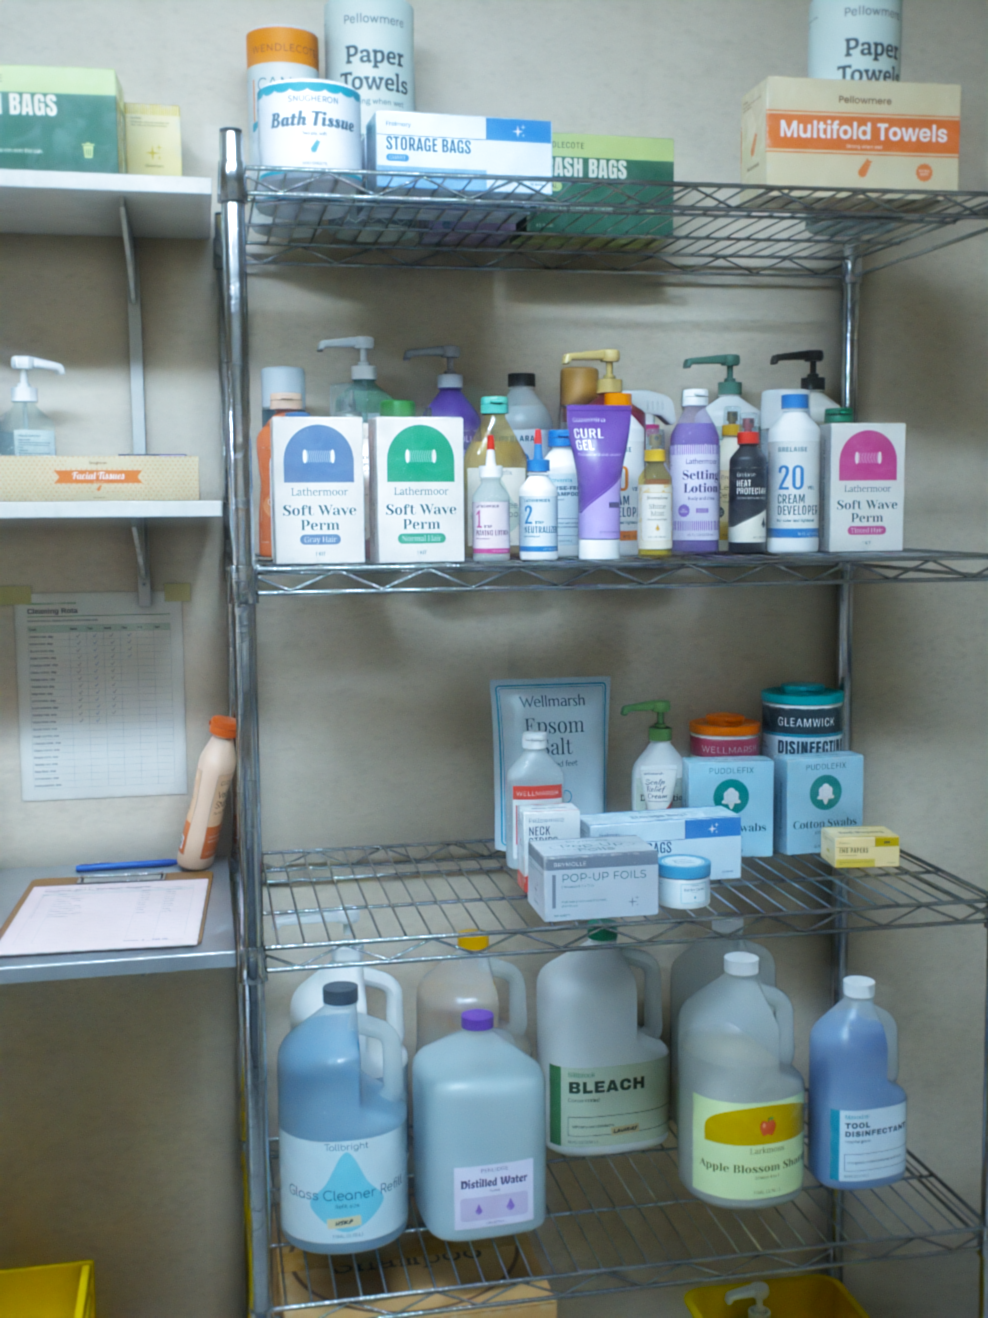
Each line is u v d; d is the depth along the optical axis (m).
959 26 2.102
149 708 1.970
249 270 1.939
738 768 1.929
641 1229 2.196
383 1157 1.722
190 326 1.931
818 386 2.016
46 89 1.637
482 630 2.053
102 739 1.962
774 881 1.838
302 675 2.008
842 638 2.126
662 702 1.984
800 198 1.664
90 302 1.903
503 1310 1.771
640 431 1.762
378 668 2.029
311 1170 1.708
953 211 2.129
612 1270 1.689
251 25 1.909
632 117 2.021
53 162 1.645
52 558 1.927
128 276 1.898
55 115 1.641
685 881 1.694
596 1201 2.176
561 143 1.861
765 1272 1.729
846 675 2.131
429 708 2.049
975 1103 2.288
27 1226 2.010
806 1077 2.225
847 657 2.128
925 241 2.125
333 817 2.037
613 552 1.658
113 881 1.858
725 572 2.116
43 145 1.642
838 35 1.795
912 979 2.244
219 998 2.031
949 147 1.687
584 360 2.042
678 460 1.785
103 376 1.916
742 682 2.139
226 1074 2.044
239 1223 2.070
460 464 1.618
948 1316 2.316
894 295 2.124
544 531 1.642
